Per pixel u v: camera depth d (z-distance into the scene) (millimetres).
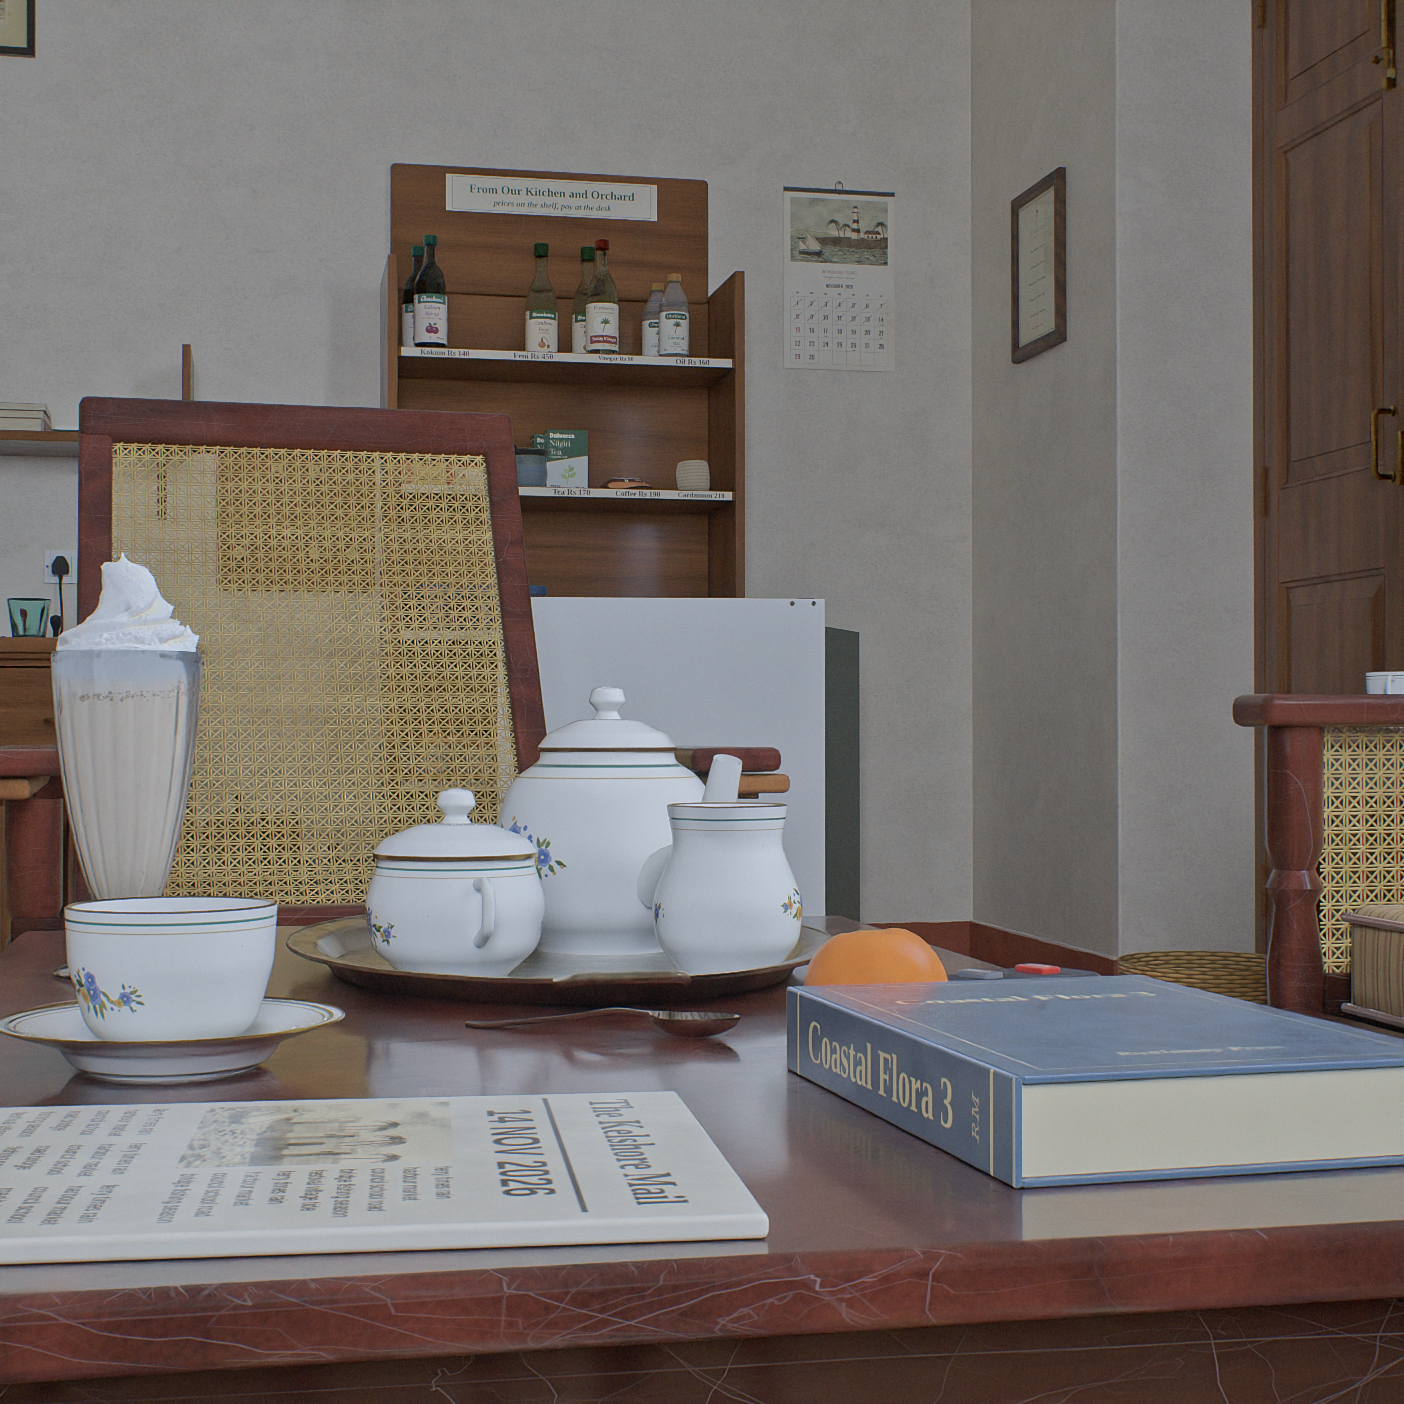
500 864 1108
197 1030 837
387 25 4878
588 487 4934
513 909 1106
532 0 4950
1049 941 4613
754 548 5045
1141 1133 647
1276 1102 659
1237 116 4345
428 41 4898
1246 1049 688
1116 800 4282
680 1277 545
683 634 3424
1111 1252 570
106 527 2809
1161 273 4306
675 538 4976
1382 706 2015
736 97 5050
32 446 4535
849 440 5098
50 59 4720
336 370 4844
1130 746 4278
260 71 4817
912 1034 726
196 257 4781
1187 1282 573
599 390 4943
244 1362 522
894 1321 557
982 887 5078
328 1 4851
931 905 5126
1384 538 3833
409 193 4842
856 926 1492
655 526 4966
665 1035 955
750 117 5057
